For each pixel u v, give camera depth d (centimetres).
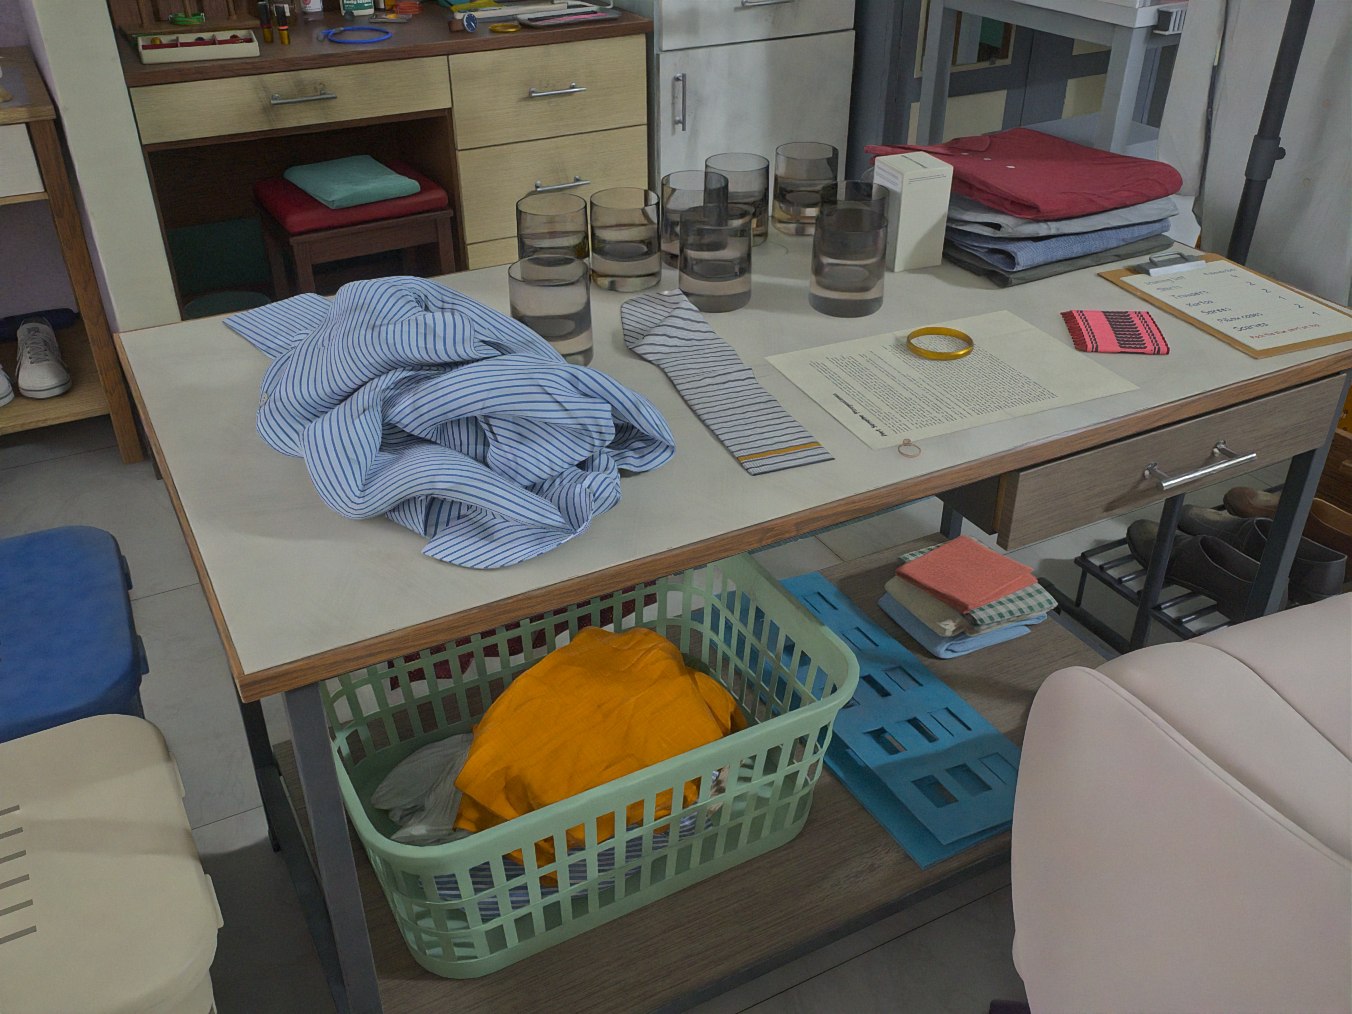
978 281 142.1
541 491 99.5
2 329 270.4
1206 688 106.1
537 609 91.4
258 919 157.2
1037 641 178.8
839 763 156.6
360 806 119.4
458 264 283.9
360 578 92.1
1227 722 103.2
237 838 168.7
